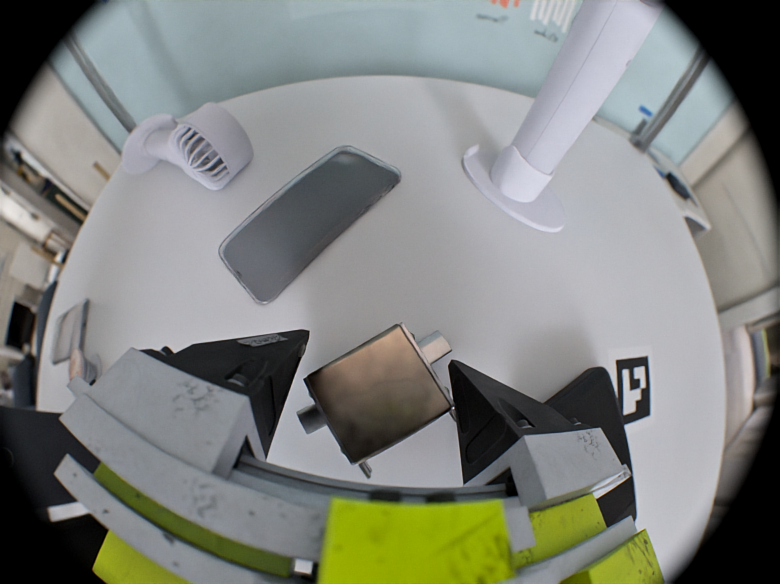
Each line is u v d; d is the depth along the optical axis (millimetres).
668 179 320
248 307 139
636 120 361
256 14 275
